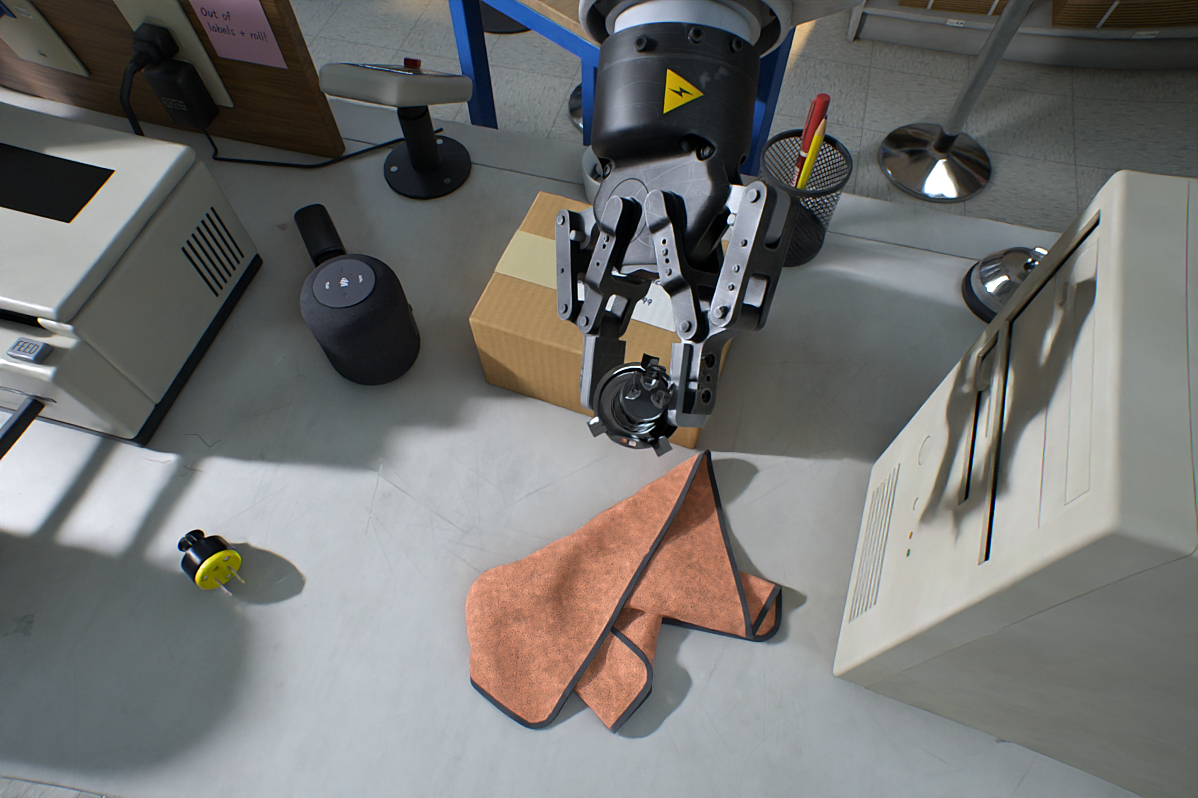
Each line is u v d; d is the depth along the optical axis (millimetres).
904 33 2309
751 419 623
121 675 524
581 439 615
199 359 649
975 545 337
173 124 809
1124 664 322
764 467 600
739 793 482
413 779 488
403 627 539
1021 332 376
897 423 620
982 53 1760
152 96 778
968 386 419
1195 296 280
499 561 563
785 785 485
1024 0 1632
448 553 566
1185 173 2030
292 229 737
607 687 508
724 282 293
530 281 573
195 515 584
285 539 574
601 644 523
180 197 580
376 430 621
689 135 309
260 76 710
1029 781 485
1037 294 370
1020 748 494
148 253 561
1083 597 283
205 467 606
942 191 1983
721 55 298
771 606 541
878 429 617
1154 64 2231
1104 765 459
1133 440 250
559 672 511
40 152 577
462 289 697
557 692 508
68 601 551
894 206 744
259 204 755
